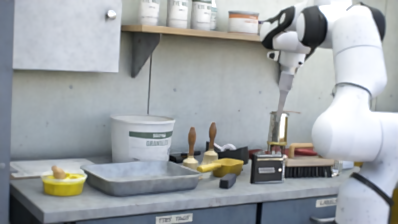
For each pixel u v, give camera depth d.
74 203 1.406
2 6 1.355
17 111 1.875
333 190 1.809
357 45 1.274
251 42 2.319
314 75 2.539
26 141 1.904
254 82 2.369
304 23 1.399
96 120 2.024
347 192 1.240
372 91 1.247
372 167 1.255
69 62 1.790
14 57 1.700
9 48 1.377
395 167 1.217
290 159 1.871
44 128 1.930
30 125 1.904
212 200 1.567
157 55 2.117
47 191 1.468
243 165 2.046
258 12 2.133
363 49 1.268
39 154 1.933
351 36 1.286
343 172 2.041
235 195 1.607
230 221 1.624
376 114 1.232
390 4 2.734
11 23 1.371
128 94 2.076
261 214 1.684
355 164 2.300
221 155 2.075
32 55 1.727
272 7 2.367
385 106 2.811
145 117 2.016
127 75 2.064
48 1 1.730
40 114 1.916
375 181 1.225
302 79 2.505
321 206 1.808
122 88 2.061
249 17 2.109
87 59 1.819
